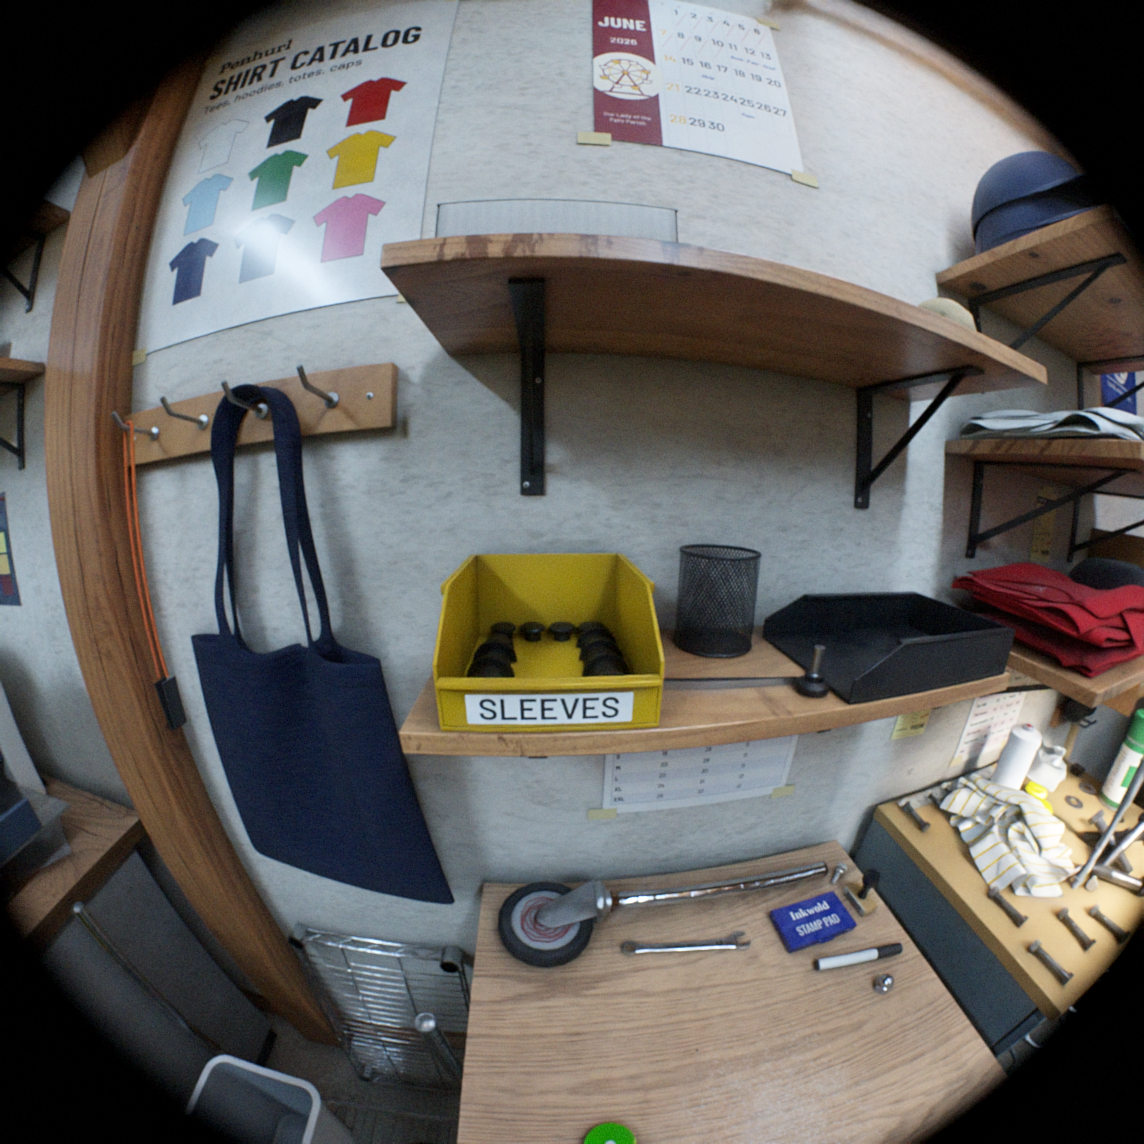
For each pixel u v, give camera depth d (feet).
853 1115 0.576
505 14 0.909
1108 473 0.937
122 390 1.154
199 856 1.531
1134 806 1.121
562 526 1.505
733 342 1.142
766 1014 1.055
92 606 1.195
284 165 1.046
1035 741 1.510
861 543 1.598
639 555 1.547
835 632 1.494
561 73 1.041
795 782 1.866
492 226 0.768
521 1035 1.045
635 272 0.751
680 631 1.549
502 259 0.694
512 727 0.923
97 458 1.085
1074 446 0.859
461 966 2.008
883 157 1.160
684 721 0.967
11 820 0.780
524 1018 1.117
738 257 0.708
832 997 1.055
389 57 0.935
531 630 1.418
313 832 1.601
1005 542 1.663
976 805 1.592
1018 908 0.985
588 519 1.506
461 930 1.990
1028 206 0.766
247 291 1.183
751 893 1.675
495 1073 0.887
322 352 1.291
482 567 1.453
